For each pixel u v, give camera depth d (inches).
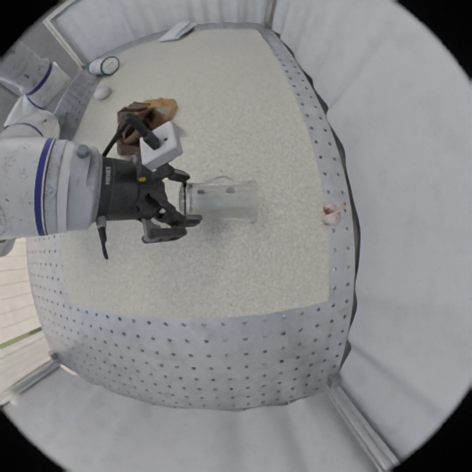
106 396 12.16
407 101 4.22
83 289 14.29
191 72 15.34
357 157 12.63
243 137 14.89
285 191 14.68
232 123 14.95
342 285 14.38
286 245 14.51
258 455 5.86
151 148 4.62
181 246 14.50
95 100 15.32
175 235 8.06
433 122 2.81
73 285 14.29
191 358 14.10
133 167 6.03
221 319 14.29
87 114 15.21
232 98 15.10
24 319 26.74
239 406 13.76
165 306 14.29
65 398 7.13
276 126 14.95
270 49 15.72
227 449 7.07
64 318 14.11
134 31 13.39
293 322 14.26
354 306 16.84
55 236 14.54
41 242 14.50
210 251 14.48
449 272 3.55
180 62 15.48
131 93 15.25
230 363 14.08
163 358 14.07
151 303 14.29
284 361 14.07
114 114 15.11
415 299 6.27
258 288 14.37
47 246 14.48
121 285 14.34
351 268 14.45
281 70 15.40
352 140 13.04
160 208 7.94
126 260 14.44
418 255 6.80
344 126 13.09
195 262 14.45
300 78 15.39
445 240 4.19
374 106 7.90
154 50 15.78
